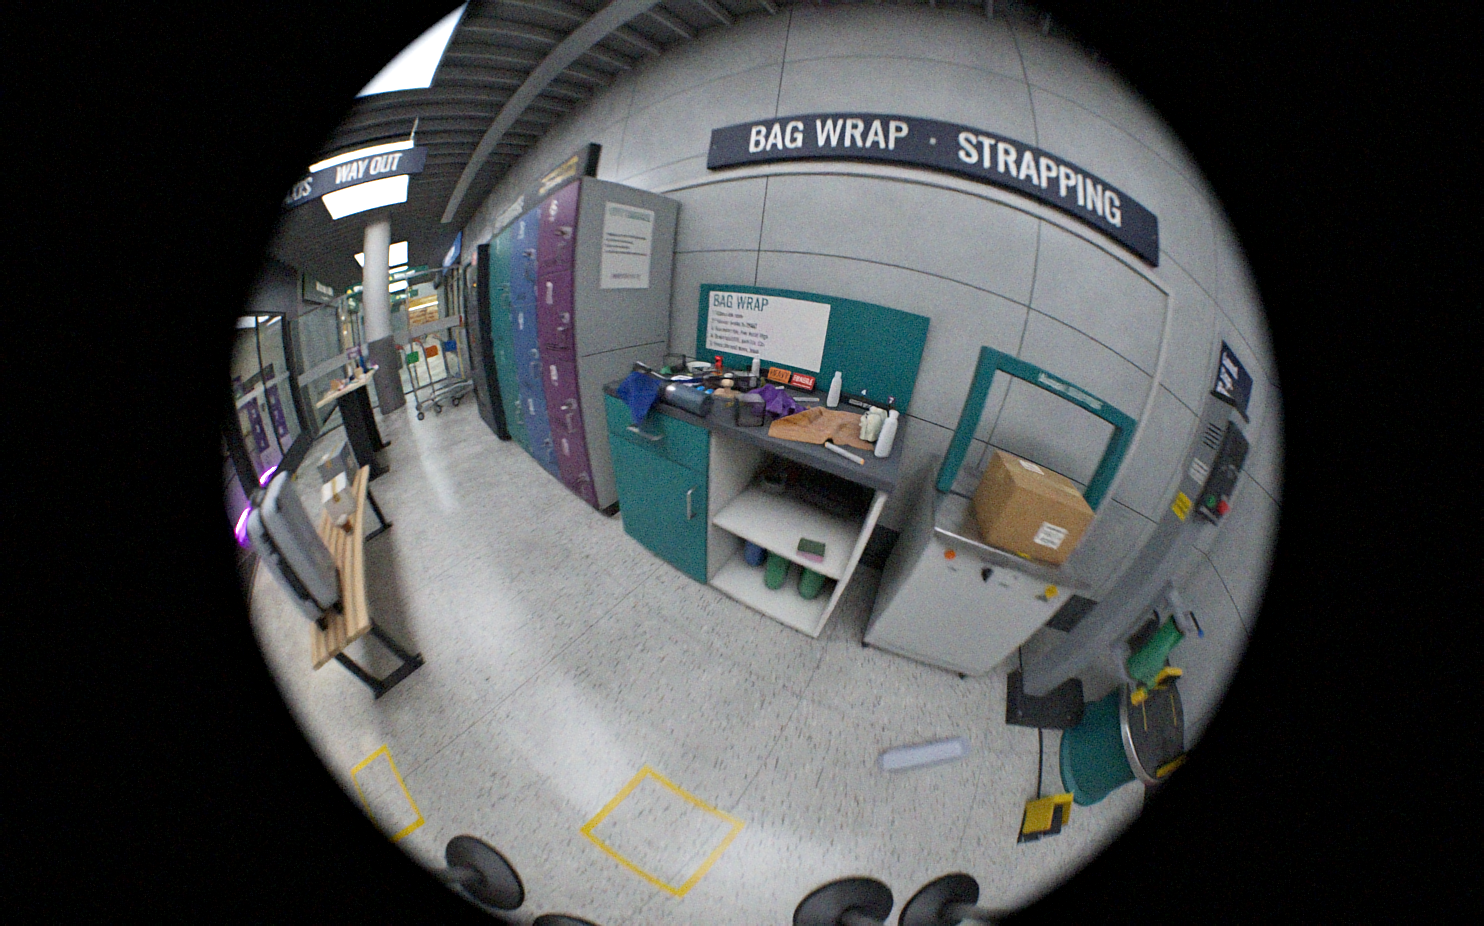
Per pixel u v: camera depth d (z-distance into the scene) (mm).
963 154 580
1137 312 429
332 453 577
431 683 510
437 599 863
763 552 1361
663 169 1214
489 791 276
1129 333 493
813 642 1157
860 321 1108
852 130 732
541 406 1534
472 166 1339
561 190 841
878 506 756
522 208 1040
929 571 816
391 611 641
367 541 849
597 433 1429
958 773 524
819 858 322
